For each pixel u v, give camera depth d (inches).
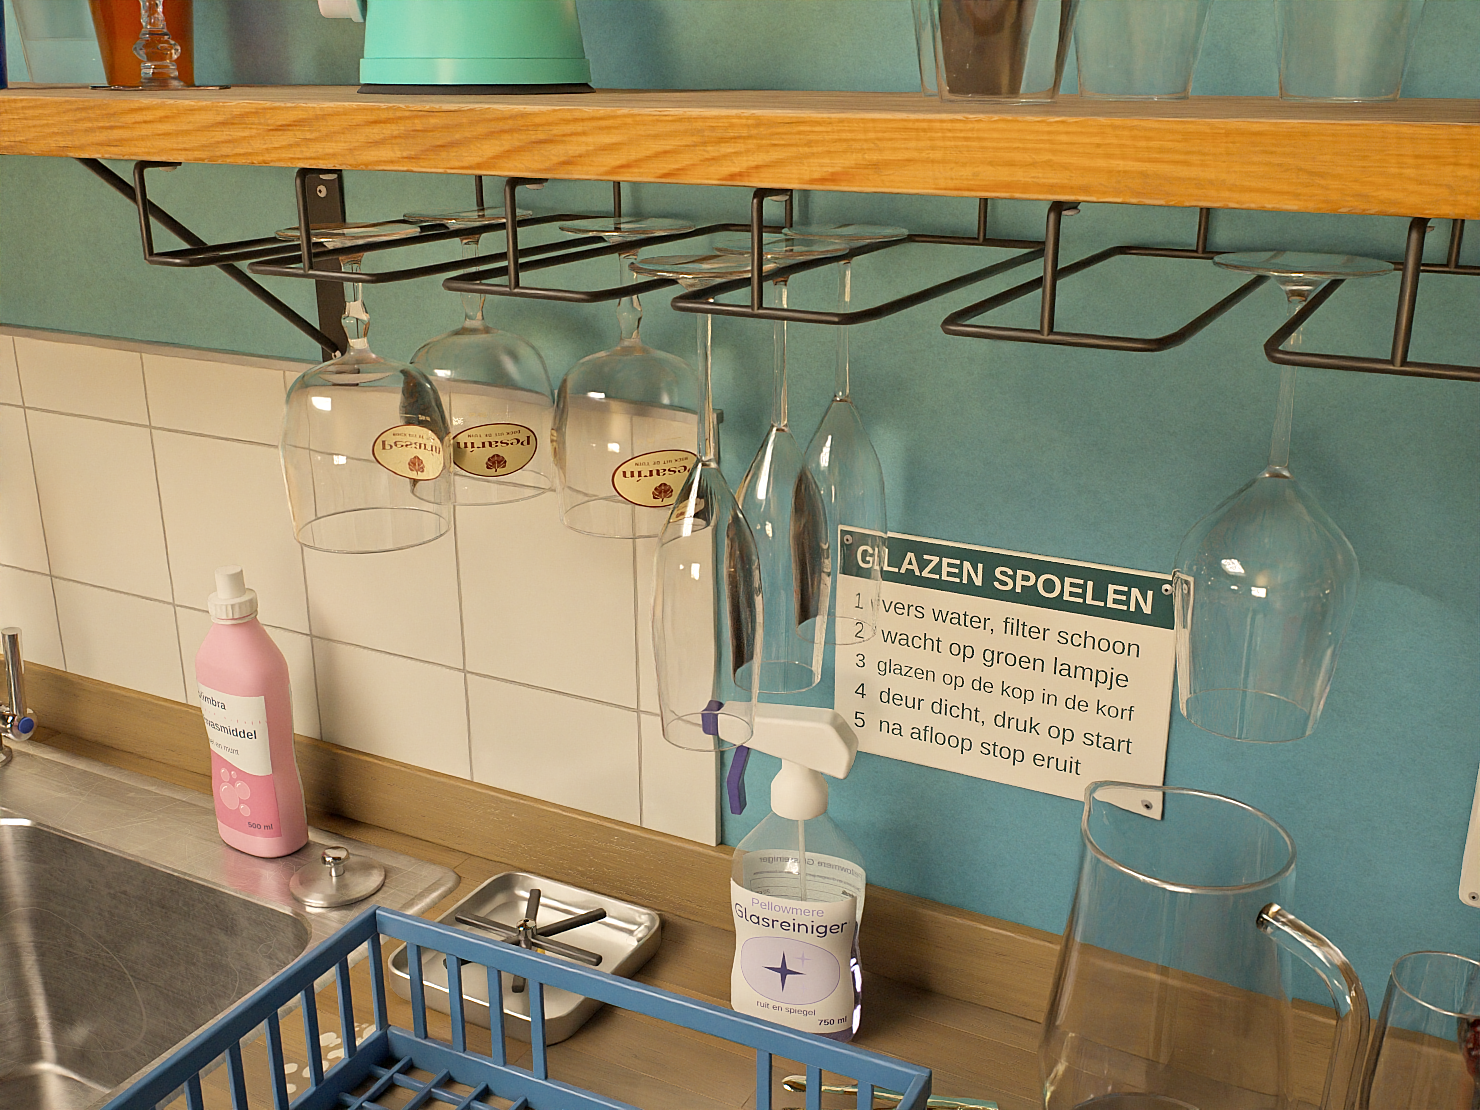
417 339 40.44
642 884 41.42
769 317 22.30
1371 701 31.15
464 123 23.49
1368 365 18.54
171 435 45.63
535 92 29.02
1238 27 28.66
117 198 44.29
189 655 48.22
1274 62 28.54
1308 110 20.82
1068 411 32.43
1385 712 31.08
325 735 46.24
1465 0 26.78
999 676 34.88
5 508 50.57
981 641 34.83
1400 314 18.21
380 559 42.97
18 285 47.51
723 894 40.15
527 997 37.38
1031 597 33.92
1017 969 36.42
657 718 39.83
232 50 40.59
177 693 49.07
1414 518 29.71
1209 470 31.36
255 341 43.31
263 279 42.47
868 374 34.42
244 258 28.67
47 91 31.77
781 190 22.37
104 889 45.12
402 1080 34.22
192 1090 29.48
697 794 39.93
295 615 45.33
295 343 42.59
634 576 38.83
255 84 40.11
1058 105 22.92
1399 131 17.37
